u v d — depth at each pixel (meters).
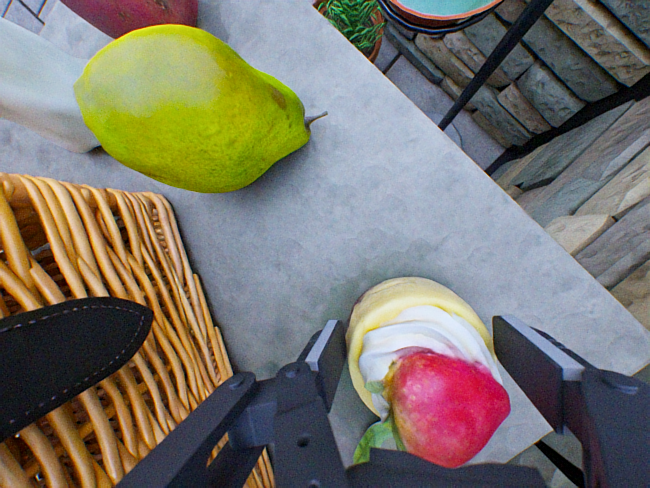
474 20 0.248
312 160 0.132
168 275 0.126
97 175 0.149
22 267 0.076
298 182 0.135
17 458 0.065
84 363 0.069
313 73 0.127
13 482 0.060
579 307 0.126
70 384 0.065
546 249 0.124
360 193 0.132
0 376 0.054
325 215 0.135
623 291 0.199
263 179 0.137
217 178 0.091
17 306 0.152
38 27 0.955
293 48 0.126
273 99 0.089
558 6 0.422
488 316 0.132
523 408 0.136
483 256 0.128
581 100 0.528
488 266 0.128
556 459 0.169
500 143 0.798
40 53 0.107
